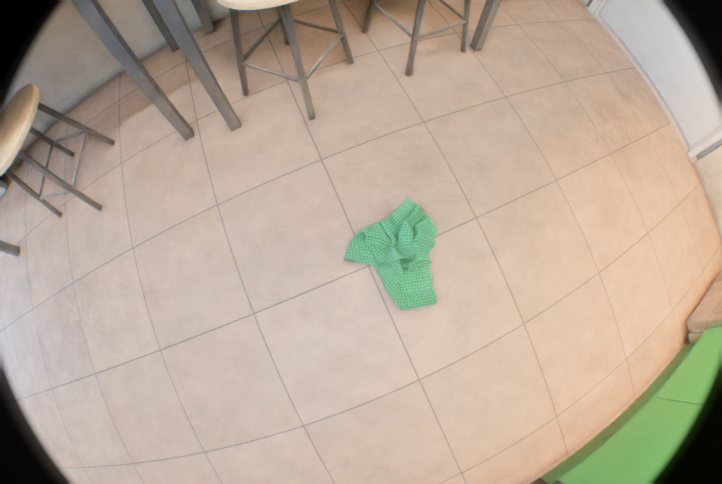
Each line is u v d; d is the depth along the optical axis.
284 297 0.877
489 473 0.756
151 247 0.905
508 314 0.866
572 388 0.809
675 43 0.822
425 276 0.881
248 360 0.837
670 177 0.979
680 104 0.975
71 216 0.929
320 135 0.985
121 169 0.968
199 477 0.743
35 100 0.536
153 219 0.925
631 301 0.867
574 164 0.975
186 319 0.859
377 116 1.001
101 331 0.839
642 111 1.052
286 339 0.852
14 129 0.509
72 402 0.770
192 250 0.904
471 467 0.763
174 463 0.749
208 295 0.875
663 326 0.841
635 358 0.820
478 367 0.834
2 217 0.931
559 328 0.854
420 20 0.824
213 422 0.791
